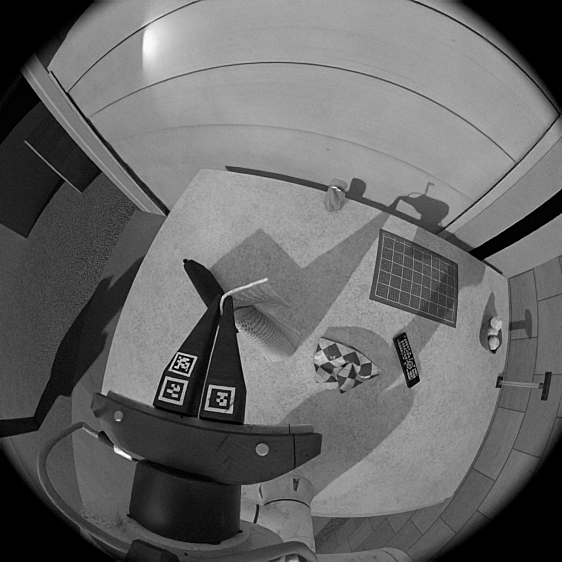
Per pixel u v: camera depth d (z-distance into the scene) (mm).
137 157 947
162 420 57
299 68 334
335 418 457
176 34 208
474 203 464
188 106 537
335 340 539
